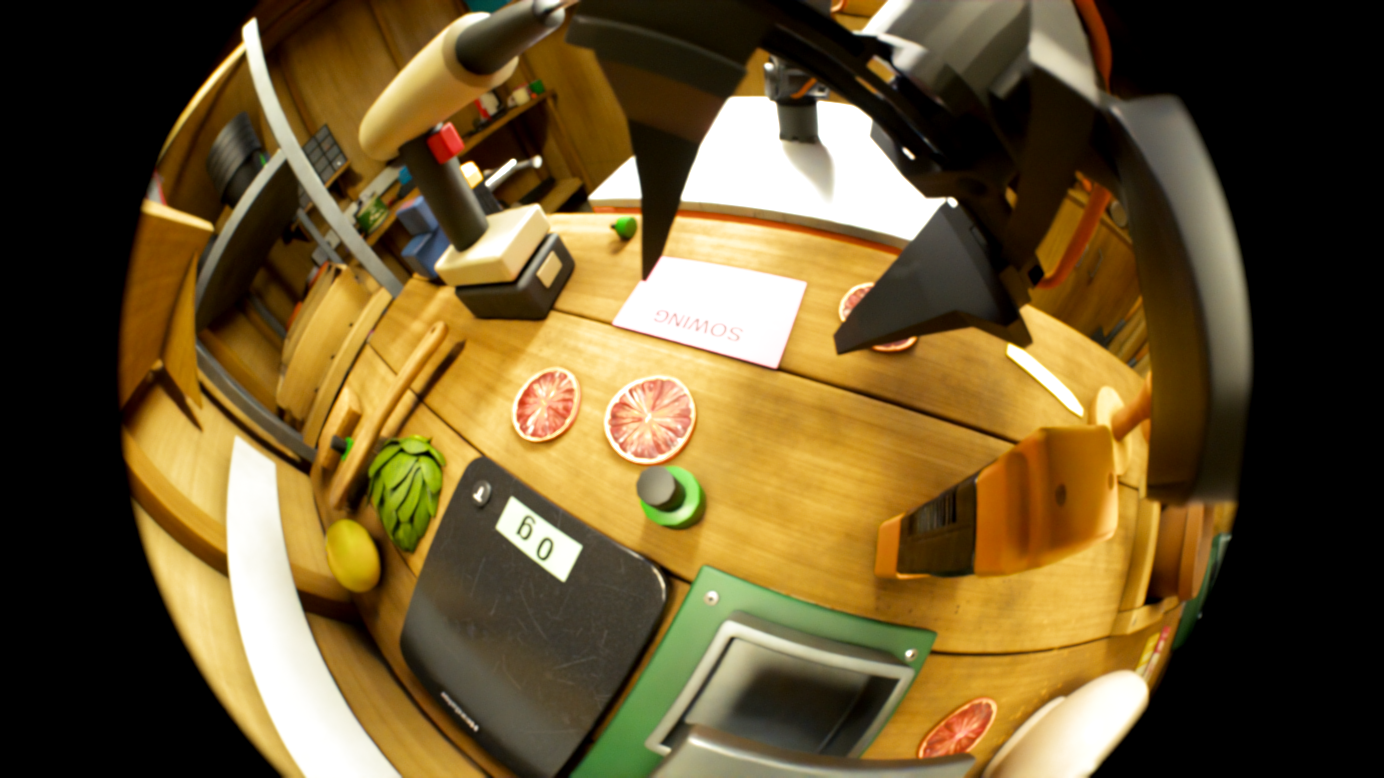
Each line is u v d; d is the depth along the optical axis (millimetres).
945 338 198
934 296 100
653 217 83
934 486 157
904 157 60
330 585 168
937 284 100
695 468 199
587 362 257
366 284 517
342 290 390
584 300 293
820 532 164
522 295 263
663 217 83
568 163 1949
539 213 260
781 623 135
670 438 208
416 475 217
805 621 132
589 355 260
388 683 131
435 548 185
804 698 106
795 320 234
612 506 198
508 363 279
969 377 180
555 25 95
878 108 53
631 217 311
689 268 279
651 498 150
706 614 145
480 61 99
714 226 305
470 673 131
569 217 381
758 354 224
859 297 227
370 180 1038
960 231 92
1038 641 68
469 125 1440
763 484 185
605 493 203
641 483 155
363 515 235
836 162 346
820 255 260
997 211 68
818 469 182
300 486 288
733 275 264
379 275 435
